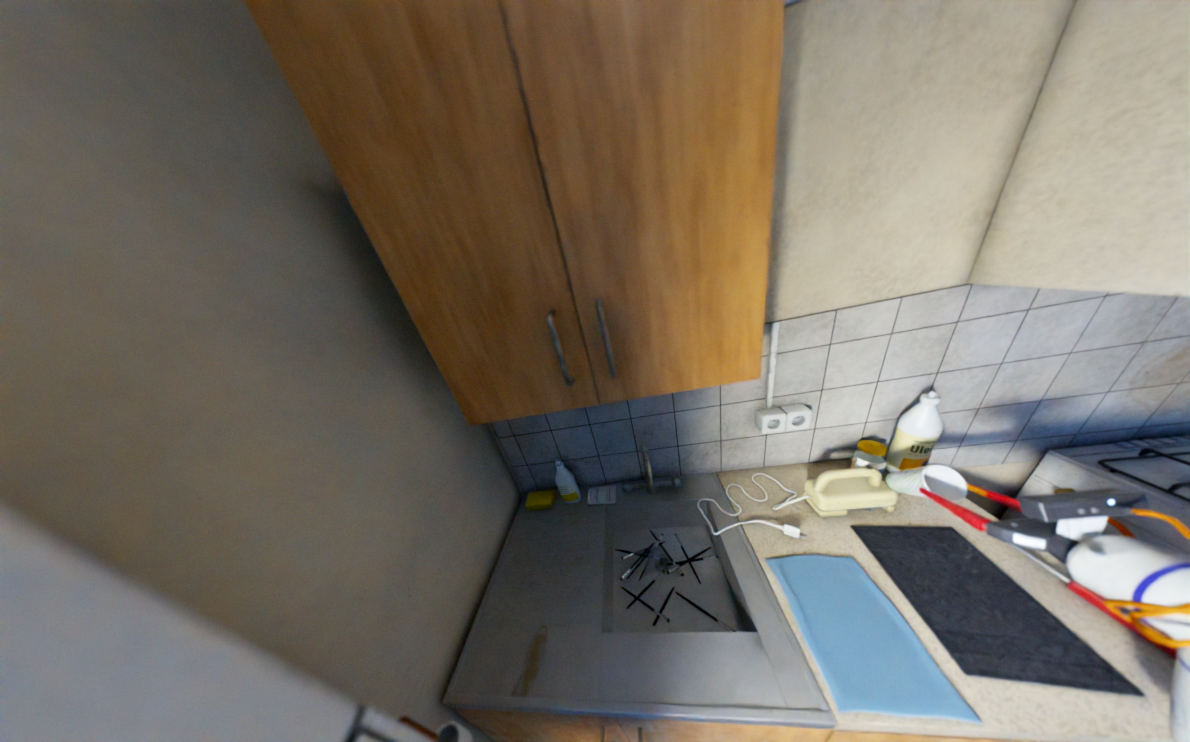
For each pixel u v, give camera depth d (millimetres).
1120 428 761
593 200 354
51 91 277
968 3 445
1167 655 423
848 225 598
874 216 587
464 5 283
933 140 524
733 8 269
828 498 706
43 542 115
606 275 396
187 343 336
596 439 936
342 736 201
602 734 540
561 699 536
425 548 621
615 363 462
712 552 856
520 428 941
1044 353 684
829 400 794
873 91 500
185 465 319
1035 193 507
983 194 555
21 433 238
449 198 367
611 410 874
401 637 533
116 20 325
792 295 674
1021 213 528
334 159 357
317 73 318
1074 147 457
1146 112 393
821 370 753
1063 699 410
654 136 320
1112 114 419
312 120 339
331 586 437
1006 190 542
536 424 927
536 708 533
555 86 306
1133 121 404
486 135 332
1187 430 747
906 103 504
